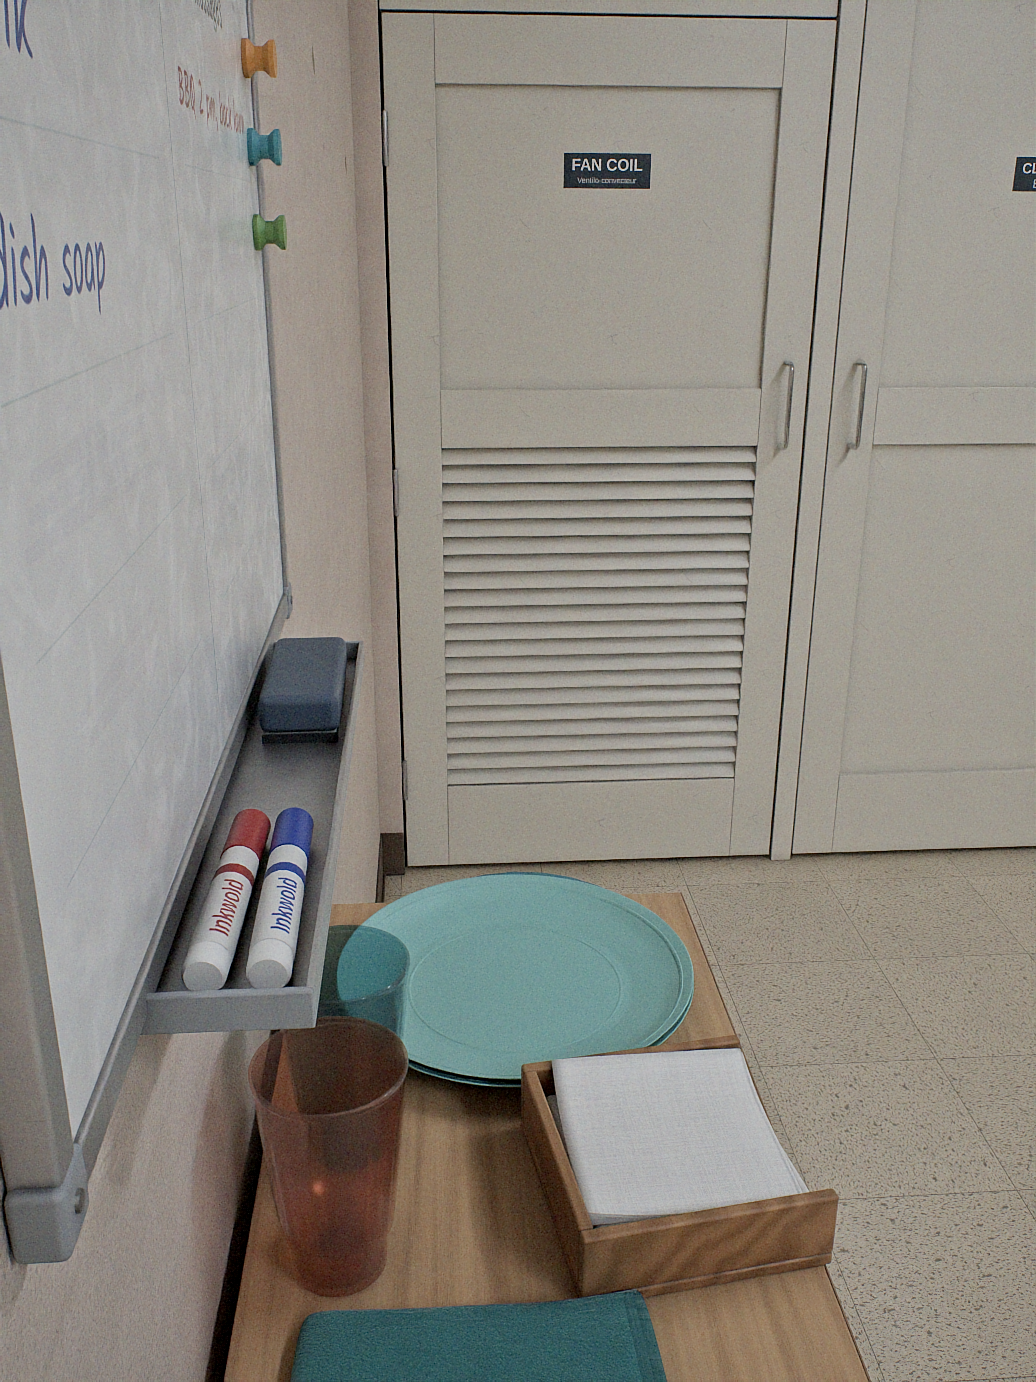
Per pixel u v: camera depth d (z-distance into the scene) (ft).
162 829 1.594
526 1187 2.358
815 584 8.365
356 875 6.069
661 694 8.578
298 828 1.825
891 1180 6.010
